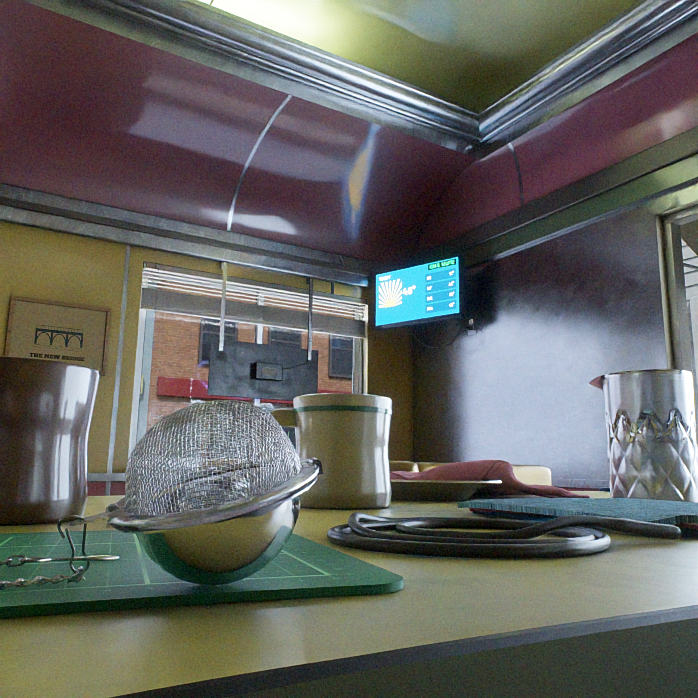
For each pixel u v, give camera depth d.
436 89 3.304
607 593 0.181
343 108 2.961
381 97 2.984
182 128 3.235
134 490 0.158
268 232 3.769
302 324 3.837
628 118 2.937
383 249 4.172
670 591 0.187
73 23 2.621
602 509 0.386
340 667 0.114
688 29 2.449
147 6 2.437
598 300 3.005
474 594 0.175
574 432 3.039
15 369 0.374
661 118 2.806
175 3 2.469
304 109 3.192
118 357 3.243
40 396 0.380
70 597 0.154
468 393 3.702
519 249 3.478
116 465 3.161
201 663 0.111
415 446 4.076
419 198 4.002
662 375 0.706
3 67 2.808
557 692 0.138
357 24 2.843
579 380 3.046
